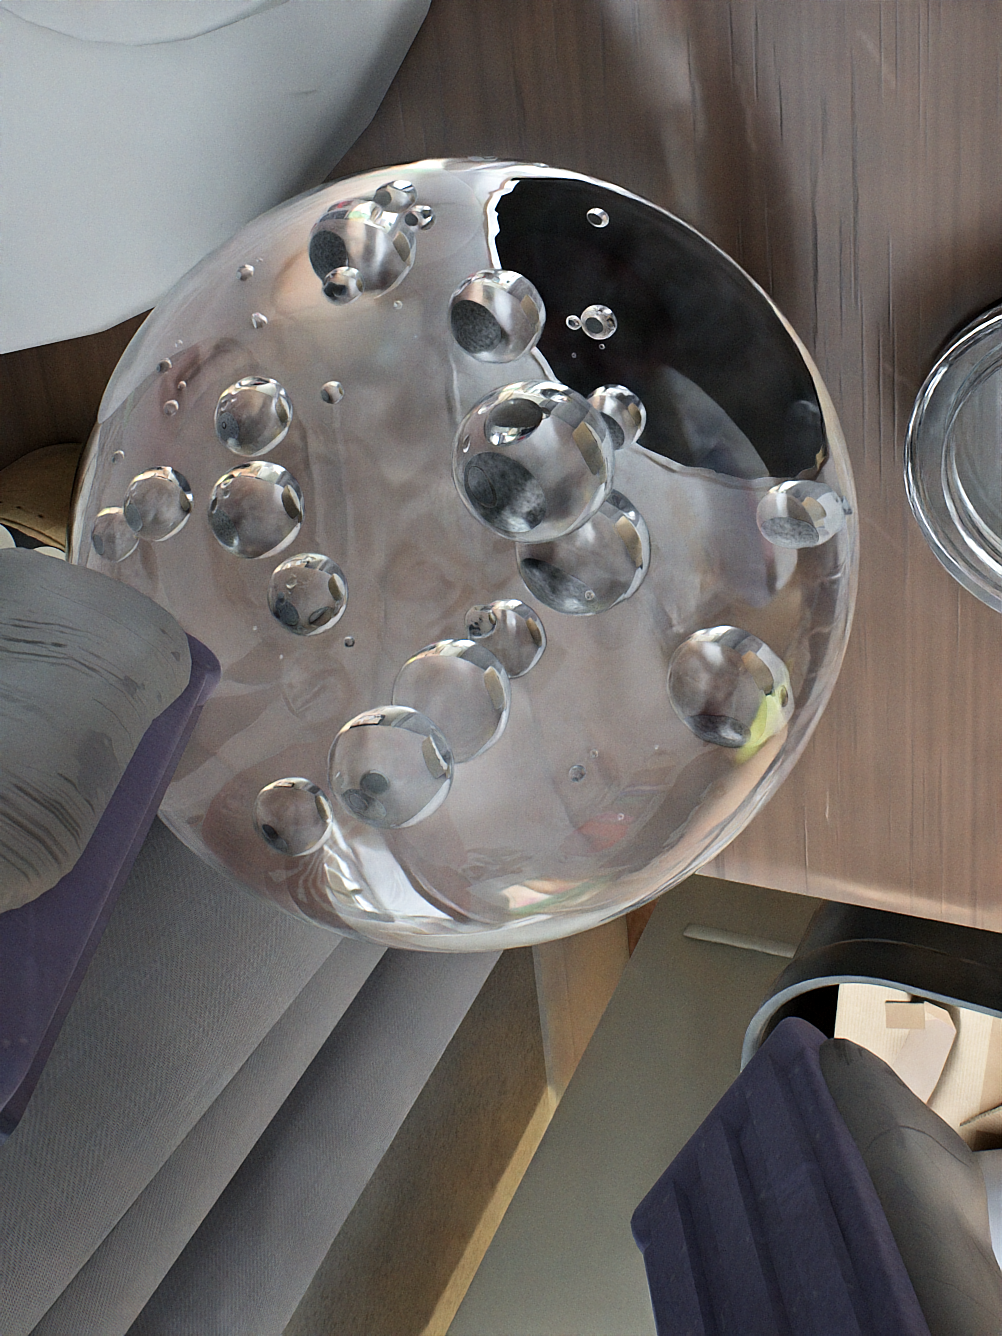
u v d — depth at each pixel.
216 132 0.183
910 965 0.675
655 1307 0.085
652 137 0.185
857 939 0.701
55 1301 0.345
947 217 0.177
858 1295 0.073
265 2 0.165
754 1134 0.087
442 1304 1.130
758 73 0.178
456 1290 1.151
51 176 0.189
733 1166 0.086
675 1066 1.041
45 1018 0.052
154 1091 0.351
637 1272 0.908
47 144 0.186
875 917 0.712
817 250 0.183
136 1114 0.346
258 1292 0.428
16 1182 0.323
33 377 0.230
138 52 0.178
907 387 0.186
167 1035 0.359
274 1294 0.434
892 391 0.187
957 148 0.174
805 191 0.181
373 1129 0.485
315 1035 0.438
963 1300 0.073
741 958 1.125
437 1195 1.110
